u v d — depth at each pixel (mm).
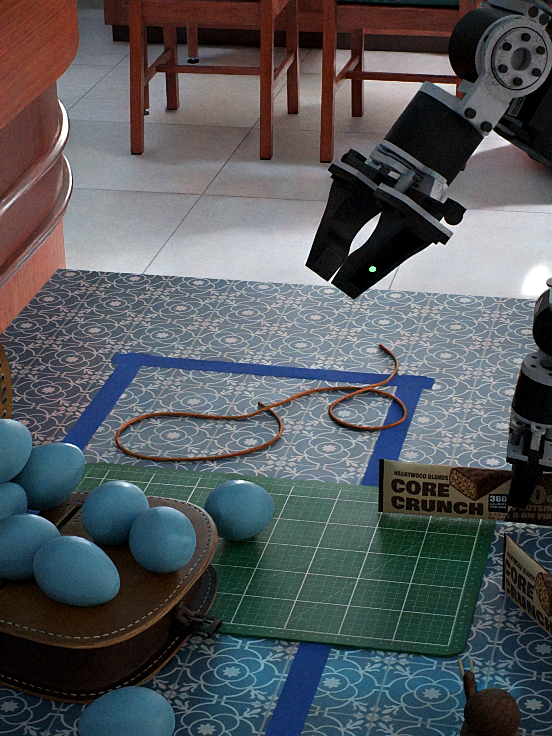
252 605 1766
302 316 2395
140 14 5304
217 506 1842
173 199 5059
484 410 2139
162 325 2378
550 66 1292
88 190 5140
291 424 2117
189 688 1650
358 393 2179
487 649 1696
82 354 2302
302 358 2278
